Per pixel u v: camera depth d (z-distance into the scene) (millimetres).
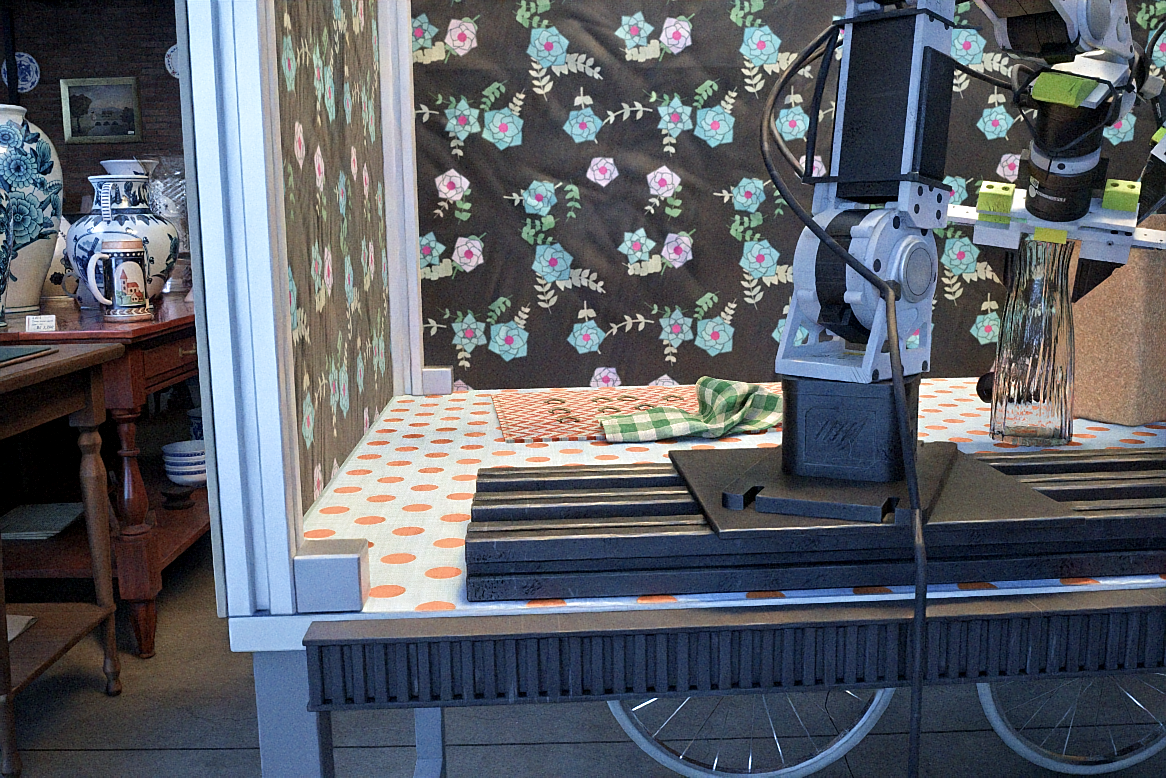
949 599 652
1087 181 939
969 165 1478
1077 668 638
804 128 1457
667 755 1818
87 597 2839
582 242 1464
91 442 2136
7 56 6885
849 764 1909
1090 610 631
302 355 867
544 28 1417
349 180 1122
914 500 620
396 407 1357
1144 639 641
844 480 710
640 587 658
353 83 1162
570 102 1434
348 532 808
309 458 884
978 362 1523
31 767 1931
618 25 1422
